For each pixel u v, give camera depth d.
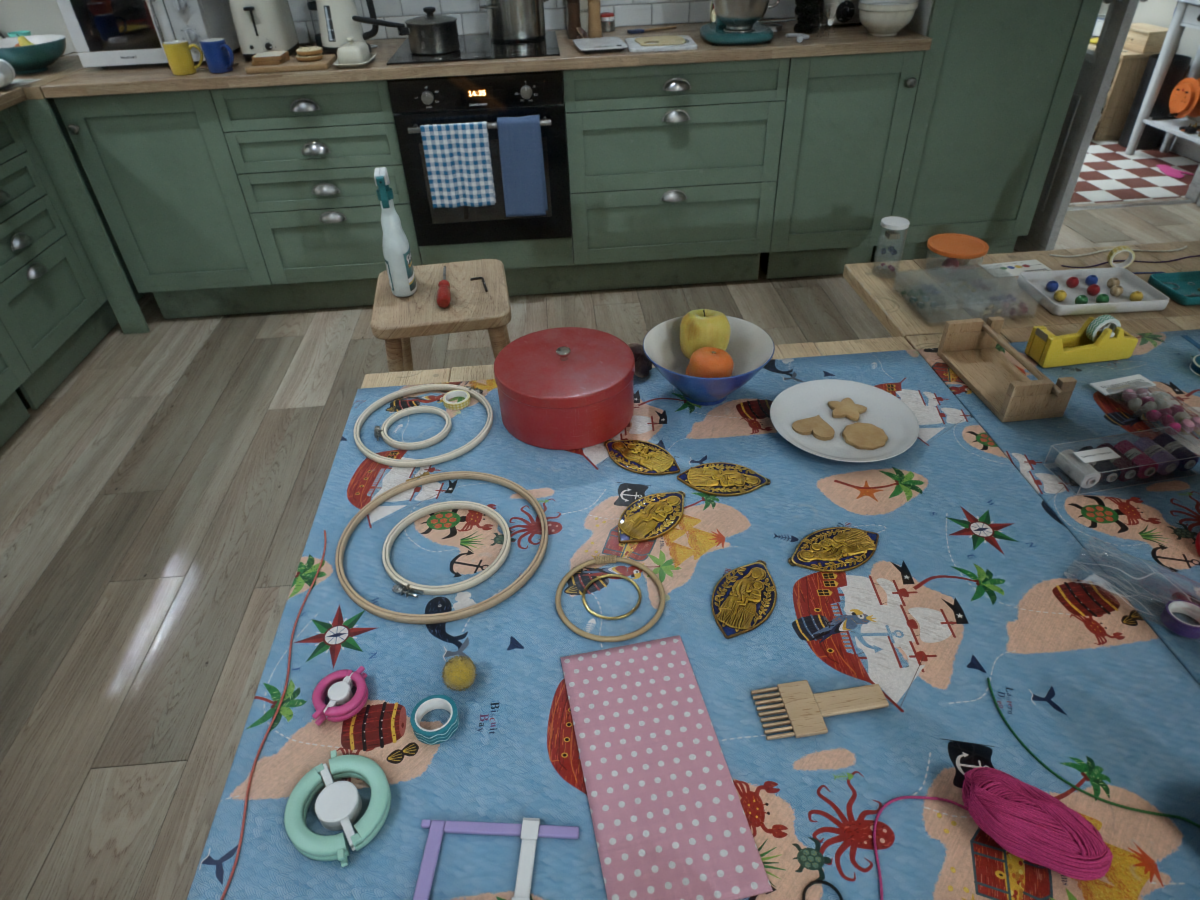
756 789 0.640
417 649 0.772
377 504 0.952
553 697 0.720
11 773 1.491
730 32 2.606
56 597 1.867
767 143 2.786
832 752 0.665
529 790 0.647
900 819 0.616
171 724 1.566
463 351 2.788
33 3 2.838
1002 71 2.705
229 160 2.677
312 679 0.747
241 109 2.589
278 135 2.640
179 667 1.682
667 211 2.919
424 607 0.816
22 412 2.495
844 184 2.908
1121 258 1.473
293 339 2.912
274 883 0.593
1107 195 3.848
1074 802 0.622
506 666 0.751
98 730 1.561
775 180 2.871
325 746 0.687
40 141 2.555
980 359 1.167
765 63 2.622
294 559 1.944
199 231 2.827
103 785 1.464
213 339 2.935
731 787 0.640
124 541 2.022
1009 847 0.573
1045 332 1.144
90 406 2.574
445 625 0.795
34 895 1.305
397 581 0.838
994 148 2.870
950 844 0.599
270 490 2.174
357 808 0.630
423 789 0.651
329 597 0.833
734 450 1.020
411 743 0.687
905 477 0.962
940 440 1.022
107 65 2.634
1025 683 0.714
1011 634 0.760
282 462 2.280
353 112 2.622
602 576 0.839
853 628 0.773
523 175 2.688
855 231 3.019
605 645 0.767
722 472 0.977
